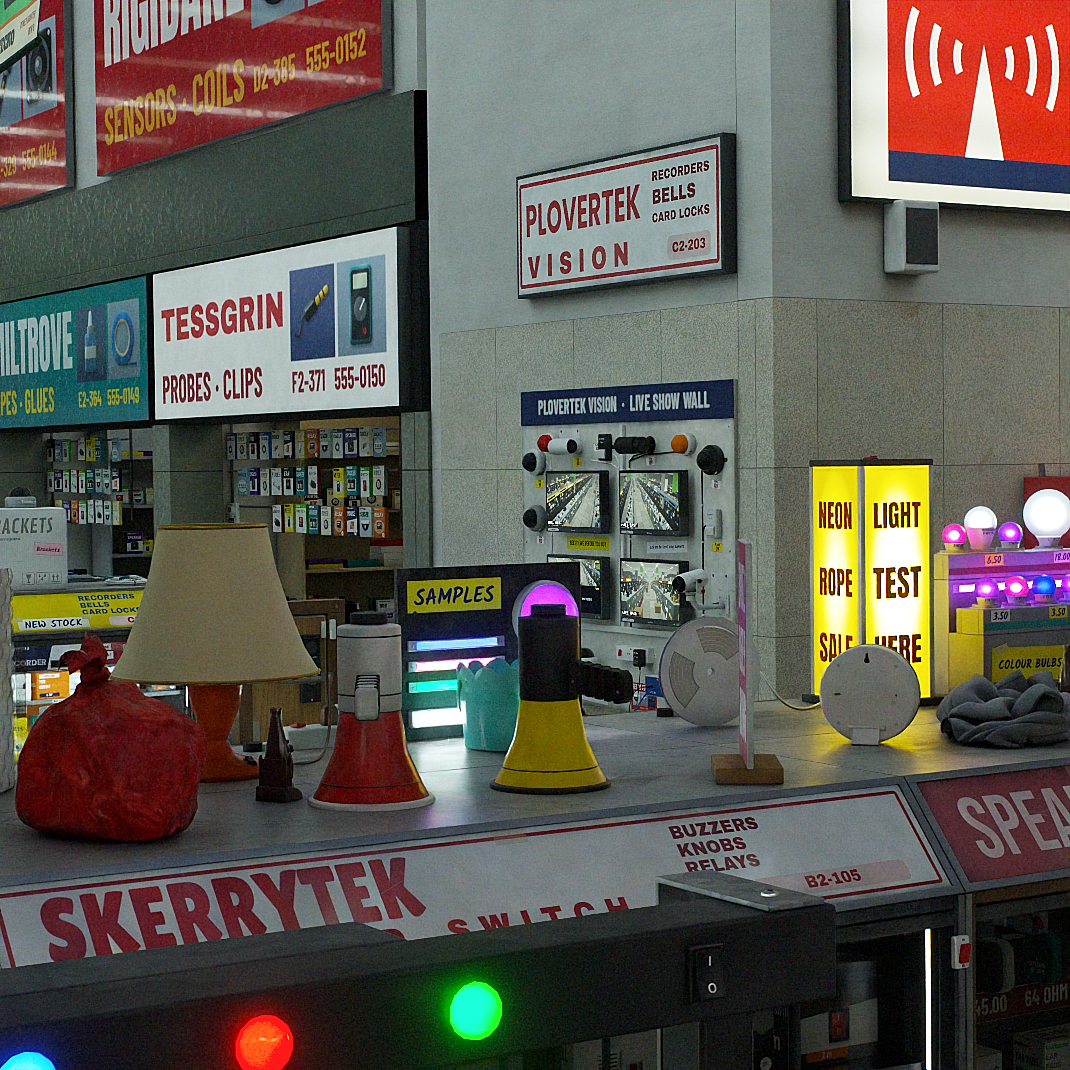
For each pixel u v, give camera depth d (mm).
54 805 2613
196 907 2444
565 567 3625
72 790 2587
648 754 3298
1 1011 773
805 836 2889
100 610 7848
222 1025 793
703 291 8215
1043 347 8577
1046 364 8587
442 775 3103
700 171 8110
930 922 2910
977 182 8297
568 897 2664
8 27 7619
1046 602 4081
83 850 2532
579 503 8792
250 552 3065
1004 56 8356
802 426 7958
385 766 2820
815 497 3959
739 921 915
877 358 8137
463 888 2609
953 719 3379
